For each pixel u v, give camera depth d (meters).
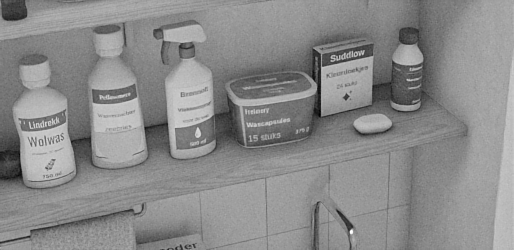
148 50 1.849
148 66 1.864
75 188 1.706
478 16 1.813
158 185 1.708
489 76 1.814
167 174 1.742
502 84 1.776
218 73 1.924
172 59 1.875
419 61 1.900
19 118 1.644
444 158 2.042
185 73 1.719
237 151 1.814
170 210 2.014
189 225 2.047
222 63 1.918
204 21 1.865
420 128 1.879
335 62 1.889
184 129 1.760
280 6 1.909
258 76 1.865
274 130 1.813
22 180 1.736
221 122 1.924
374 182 2.174
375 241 2.250
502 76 1.771
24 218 1.627
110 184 1.715
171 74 1.725
